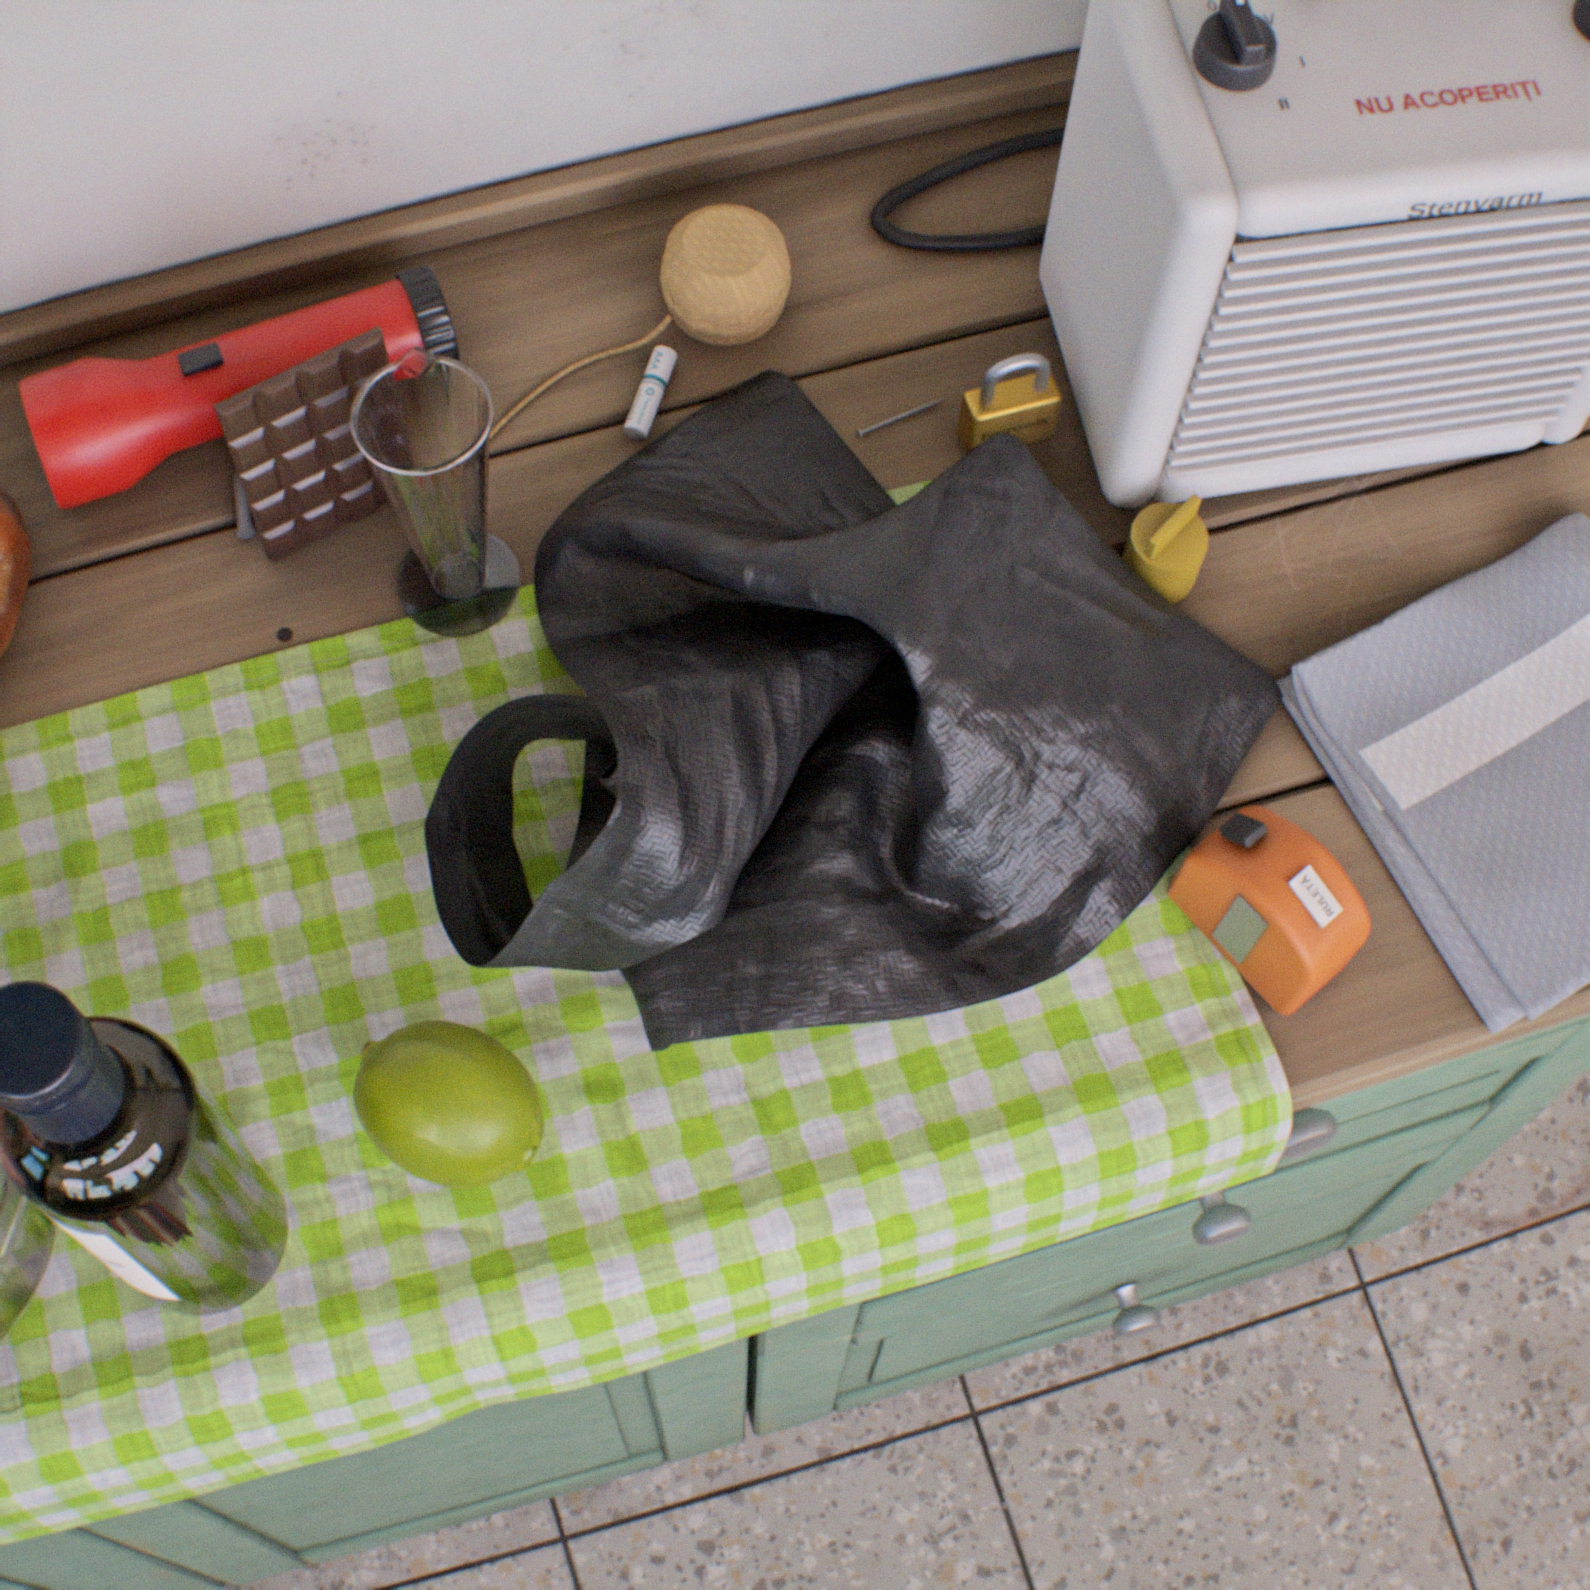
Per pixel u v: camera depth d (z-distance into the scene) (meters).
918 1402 1.676
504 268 1.059
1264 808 0.912
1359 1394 1.682
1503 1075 1.235
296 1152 0.904
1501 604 0.995
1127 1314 1.446
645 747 0.871
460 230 1.051
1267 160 0.818
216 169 0.988
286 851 0.950
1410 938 0.947
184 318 1.047
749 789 0.900
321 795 0.959
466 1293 0.881
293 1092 0.913
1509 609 0.995
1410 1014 0.934
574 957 0.909
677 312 1.023
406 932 0.939
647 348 1.044
